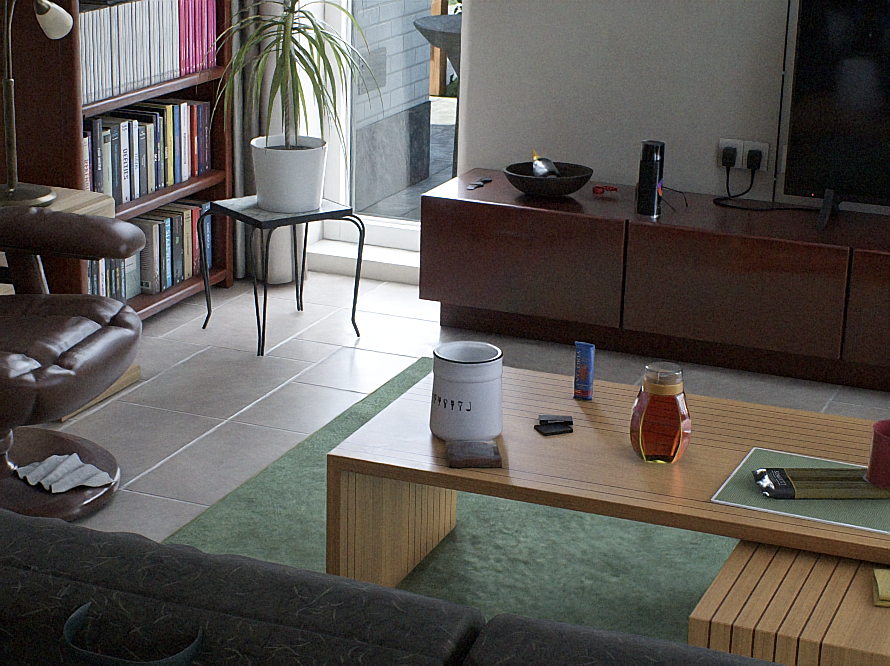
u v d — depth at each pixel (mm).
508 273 5169
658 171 5009
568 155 5483
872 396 4906
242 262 5761
